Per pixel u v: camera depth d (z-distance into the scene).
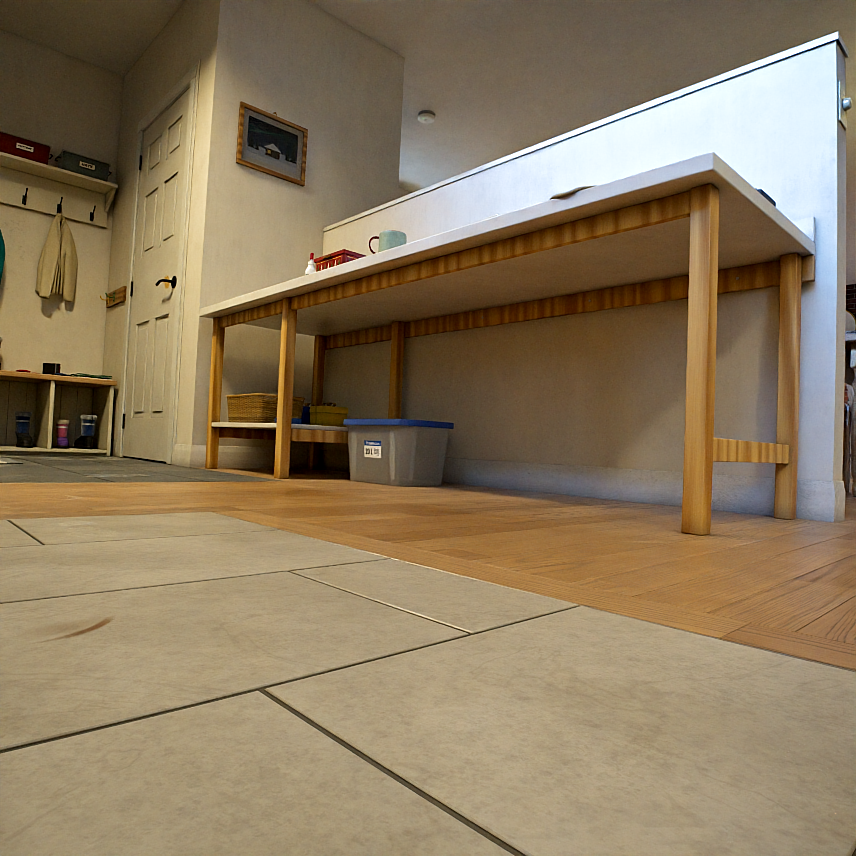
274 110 3.264
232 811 0.259
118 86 4.163
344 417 2.988
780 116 1.763
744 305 1.818
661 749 0.331
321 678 0.414
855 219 6.079
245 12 3.139
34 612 0.525
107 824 0.245
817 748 0.336
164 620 0.524
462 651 0.482
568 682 0.425
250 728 0.336
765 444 1.515
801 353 1.700
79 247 4.020
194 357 3.014
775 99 1.775
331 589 0.665
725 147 1.877
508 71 3.978
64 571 0.684
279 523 1.162
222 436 2.974
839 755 0.328
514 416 2.431
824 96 1.680
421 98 4.346
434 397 2.765
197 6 3.267
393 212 3.043
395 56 3.832
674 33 3.515
